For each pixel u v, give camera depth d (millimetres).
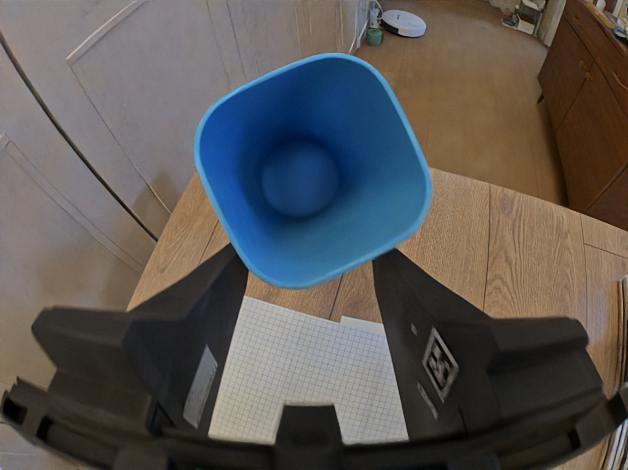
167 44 398
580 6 830
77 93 279
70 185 310
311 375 255
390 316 104
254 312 283
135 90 373
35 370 270
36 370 272
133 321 52
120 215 414
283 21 749
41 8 176
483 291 278
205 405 85
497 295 275
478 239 303
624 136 669
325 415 51
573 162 1039
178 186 543
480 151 1383
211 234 324
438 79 1649
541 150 1380
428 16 2072
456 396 61
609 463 150
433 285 89
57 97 252
